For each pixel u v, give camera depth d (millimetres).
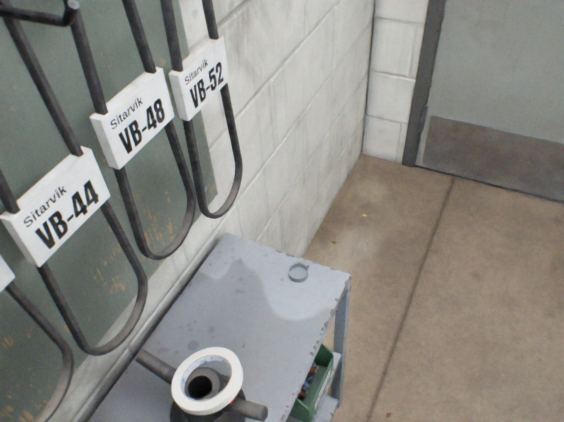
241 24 970
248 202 1234
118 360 912
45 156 602
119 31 655
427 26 1710
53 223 522
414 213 1957
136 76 709
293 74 1269
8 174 561
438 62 1785
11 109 540
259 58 1076
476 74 1756
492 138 1894
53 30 561
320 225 1934
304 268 1036
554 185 1915
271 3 1057
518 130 1829
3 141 543
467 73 1767
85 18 597
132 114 587
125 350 925
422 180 2084
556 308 1639
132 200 635
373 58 1881
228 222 1162
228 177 1098
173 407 826
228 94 780
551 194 1947
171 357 914
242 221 1235
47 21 343
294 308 974
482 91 1788
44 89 468
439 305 1667
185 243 1010
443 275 1749
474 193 2019
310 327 944
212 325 956
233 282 1023
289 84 1263
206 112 940
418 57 1804
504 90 1751
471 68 1749
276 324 951
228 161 1077
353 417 1425
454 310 1651
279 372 885
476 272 1752
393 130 2060
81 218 558
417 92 1893
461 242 1847
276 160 1325
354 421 1418
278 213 1455
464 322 1619
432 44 1745
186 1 795
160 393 868
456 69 1774
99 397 885
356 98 1876
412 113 1962
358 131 2050
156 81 610
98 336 800
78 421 847
